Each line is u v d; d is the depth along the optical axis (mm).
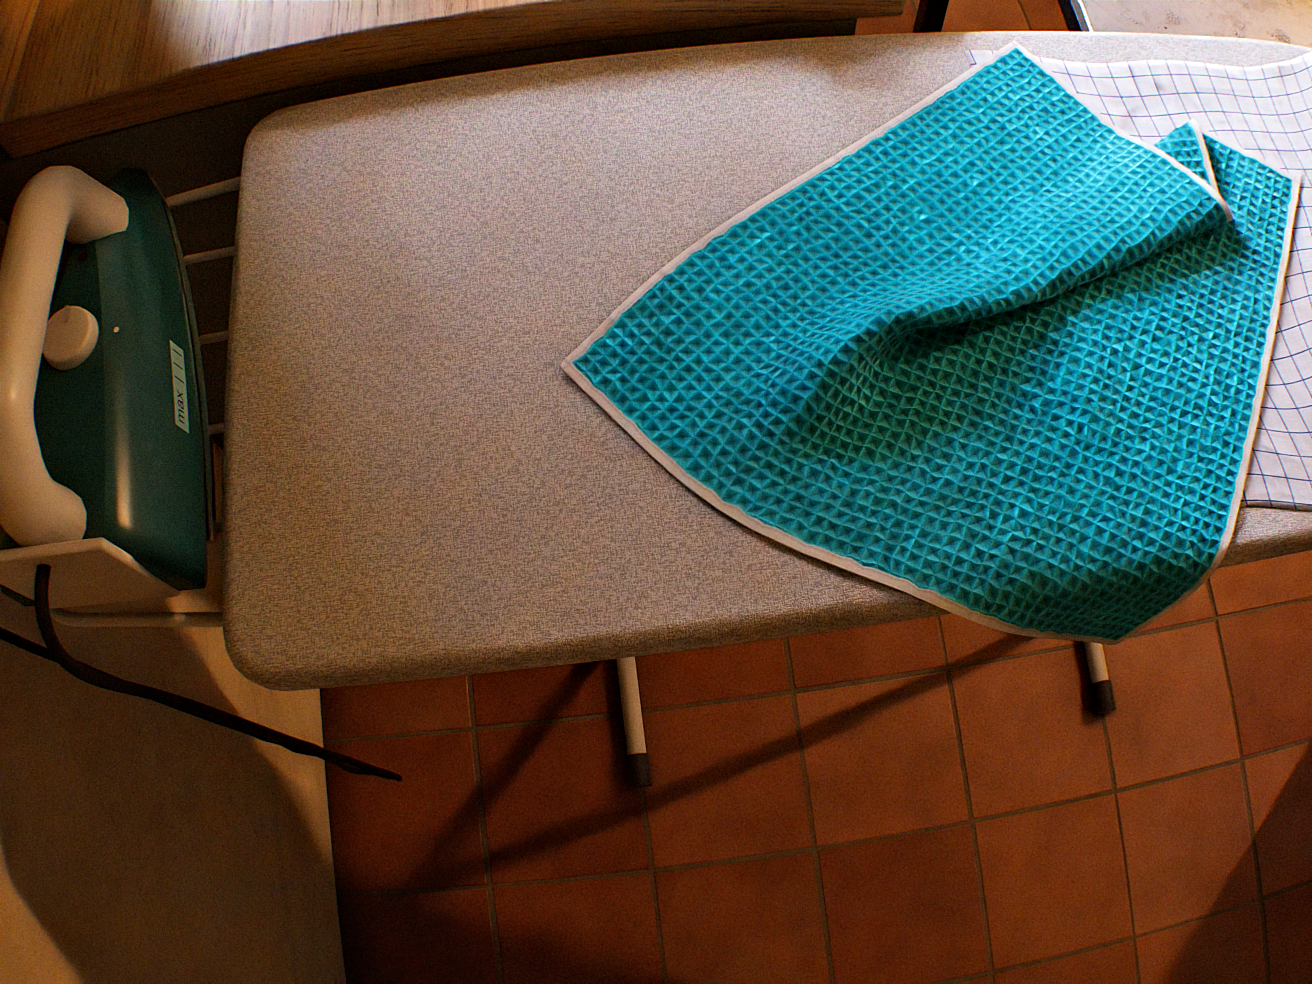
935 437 533
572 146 598
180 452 524
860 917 1271
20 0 598
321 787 1318
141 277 538
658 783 1335
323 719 1369
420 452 539
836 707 1360
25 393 429
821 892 1285
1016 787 1318
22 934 593
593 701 1371
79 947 663
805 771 1336
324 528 527
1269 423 533
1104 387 537
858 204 578
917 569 511
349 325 564
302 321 566
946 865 1289
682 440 535
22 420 426
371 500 532
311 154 603
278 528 528
